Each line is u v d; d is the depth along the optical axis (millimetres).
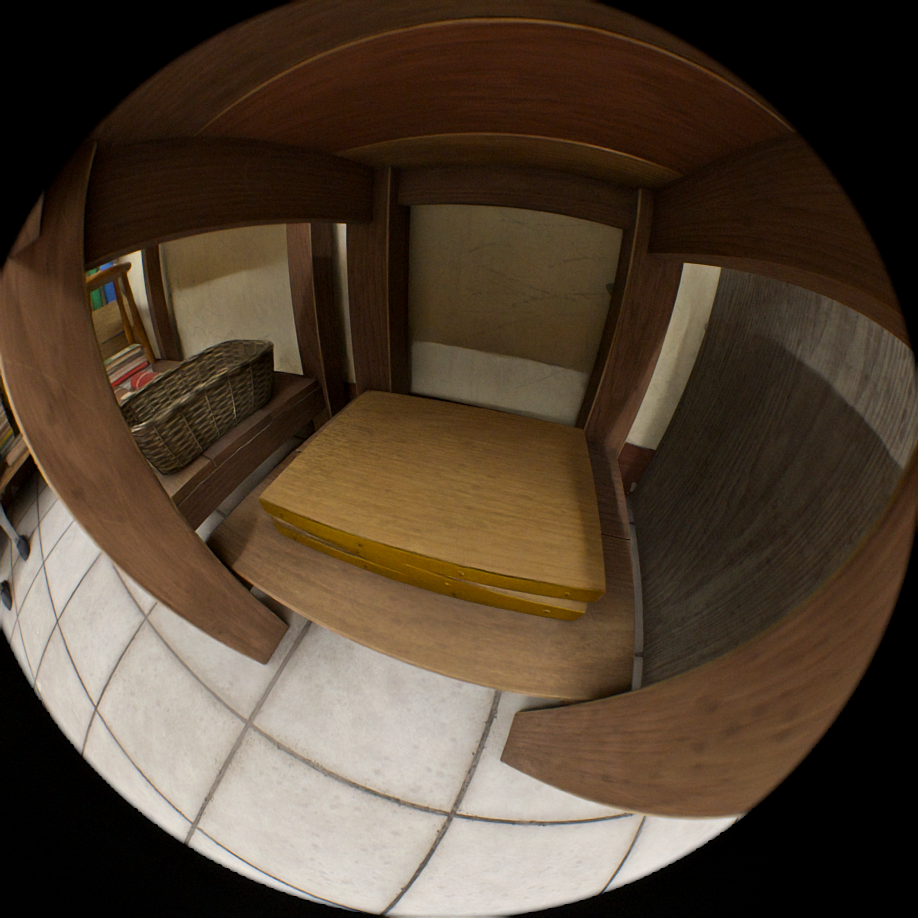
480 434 341
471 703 276
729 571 207
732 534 223
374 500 251
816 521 97
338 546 248
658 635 293
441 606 231
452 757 213
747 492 214
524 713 231
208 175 103
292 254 401
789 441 152
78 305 53
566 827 100
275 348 663
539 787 167
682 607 270
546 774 111
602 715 109
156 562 142
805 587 86
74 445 73
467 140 187
